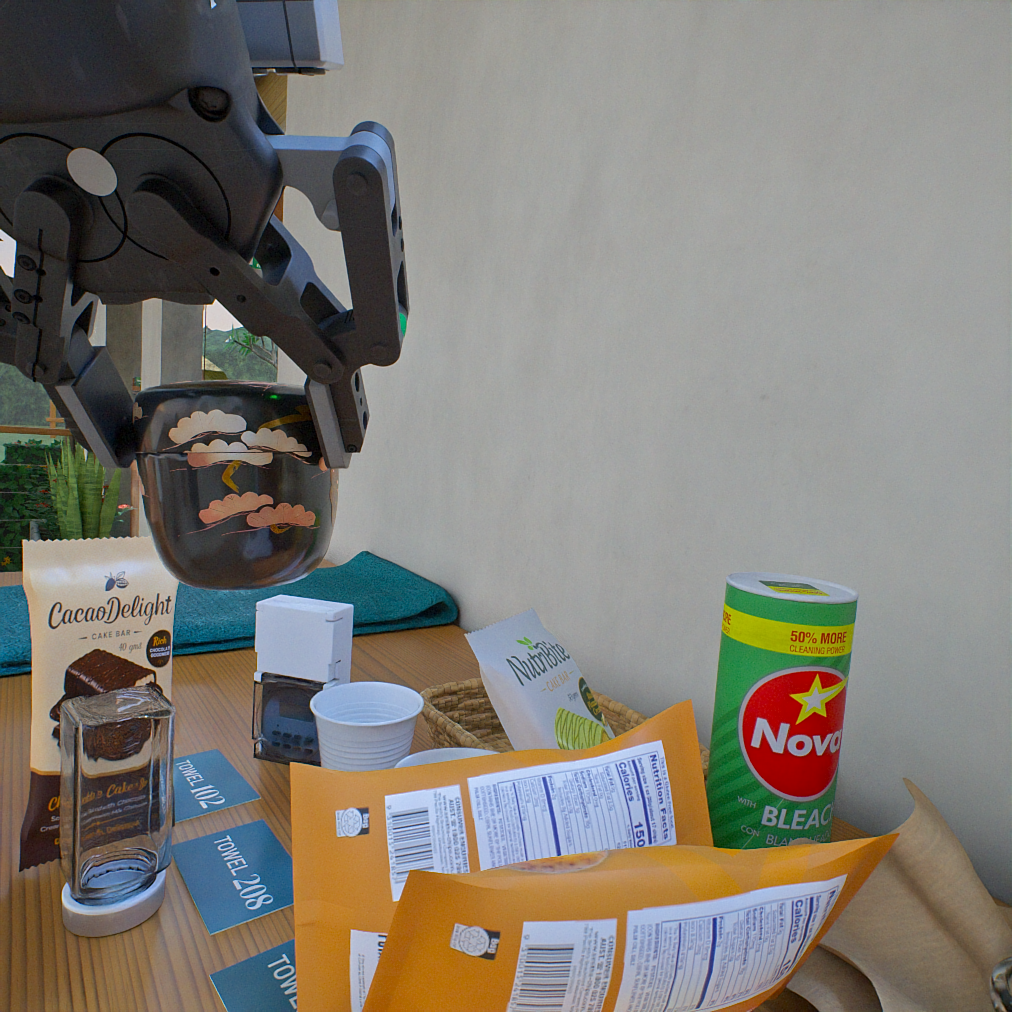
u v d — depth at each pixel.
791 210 0.529
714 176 0.587
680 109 0.617
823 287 0.508
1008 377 0.414
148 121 0.163
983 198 0.425
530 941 0.212
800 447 0.523
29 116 0.139
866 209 0.483
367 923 0.272
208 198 0.175
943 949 0.317
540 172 0.780
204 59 0.150
